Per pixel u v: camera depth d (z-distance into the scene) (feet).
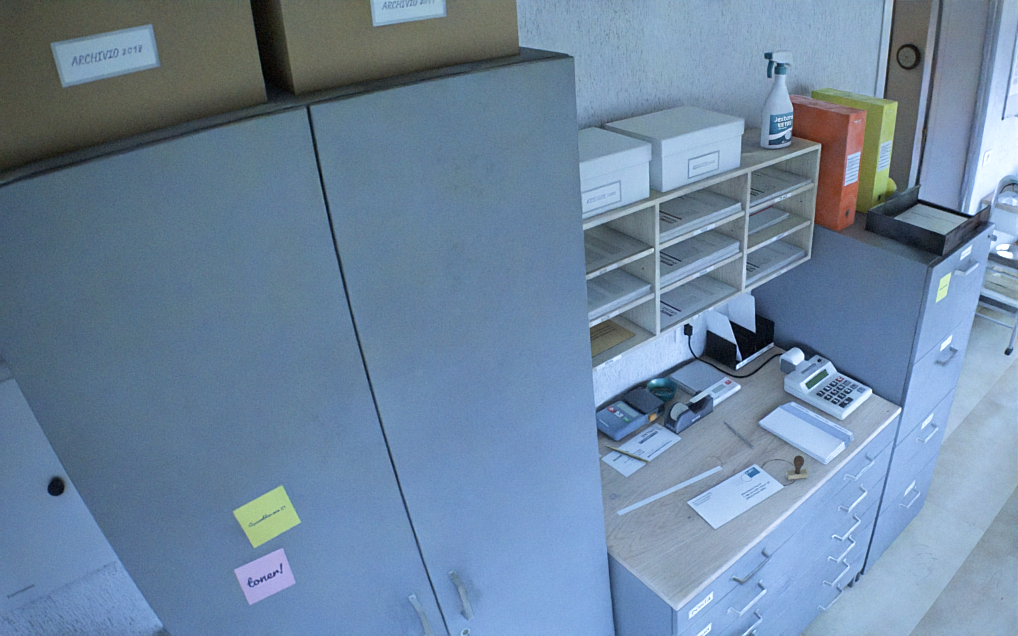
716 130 5.140
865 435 6.139
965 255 6.375
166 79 2.153
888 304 6.315
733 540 5.056
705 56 5.846
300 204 2.490
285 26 2.420
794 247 6.728
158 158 2.039
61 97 1.905
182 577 2.536
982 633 7.158
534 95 3.120
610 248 4.986
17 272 1.795
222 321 2.394
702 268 5.569
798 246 6.738
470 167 3.007
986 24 10.621
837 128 6.122
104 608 3.488
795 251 6.645
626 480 5.627
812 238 6.710
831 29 7.071
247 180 2.304
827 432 6.126
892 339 6.412
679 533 5.117
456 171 2.962
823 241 6.624
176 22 2.109
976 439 10.226
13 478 2.742
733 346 6.934
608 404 6.506
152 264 2.132
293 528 2.901
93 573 3.390
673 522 5.217
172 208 2.129
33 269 1.830
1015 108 12.235
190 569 2.556
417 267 2.980
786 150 5.955
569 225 3.556
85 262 1.953
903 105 14.420
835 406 6.358
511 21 3.143
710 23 5.747
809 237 6.600
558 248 3.555
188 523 2.501
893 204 6.823
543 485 4.093
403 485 3.310
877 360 6.624
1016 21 11.030
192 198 2.172
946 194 12.264
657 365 6.856
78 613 3.368
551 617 4.623
